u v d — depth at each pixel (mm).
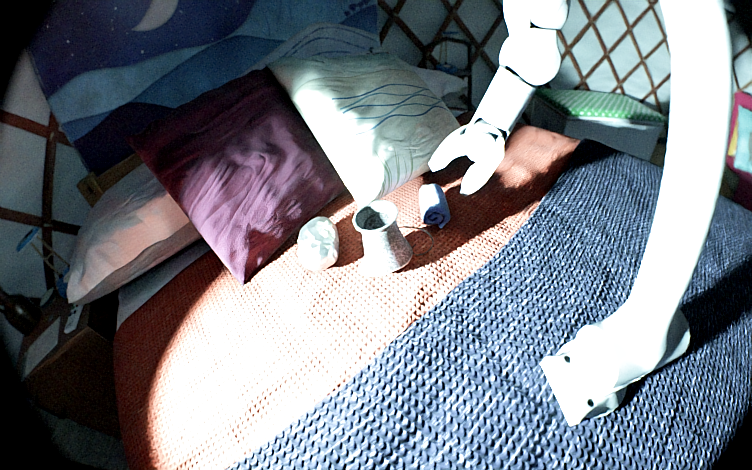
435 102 667
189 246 587
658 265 143
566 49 1564
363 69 580
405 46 1386
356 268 458
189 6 606
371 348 347
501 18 1395
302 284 446
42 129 425
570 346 276
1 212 333
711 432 132
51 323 383
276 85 530
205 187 411
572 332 302
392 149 512
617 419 202
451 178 639
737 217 361
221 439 253
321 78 510
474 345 317
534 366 281
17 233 409
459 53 1533
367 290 420
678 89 103
